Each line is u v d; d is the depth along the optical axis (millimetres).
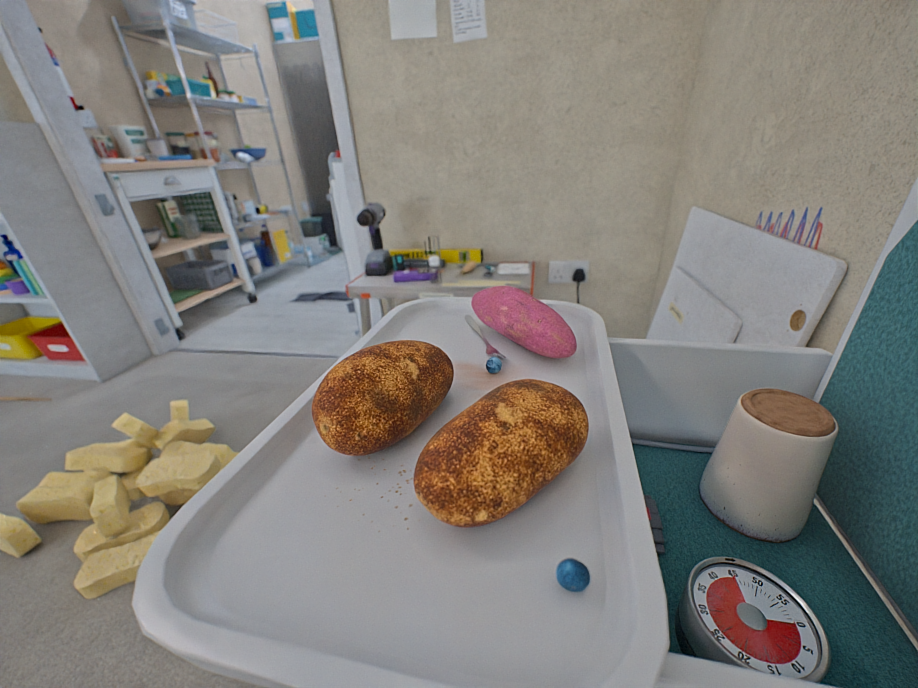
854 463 338
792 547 344
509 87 1197
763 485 331
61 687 719
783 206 685
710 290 885
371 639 168
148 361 1911
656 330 1118
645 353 436
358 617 176
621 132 1203
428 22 1153
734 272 793
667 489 407
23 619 832
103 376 1745
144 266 1872
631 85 1144
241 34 2987
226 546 212
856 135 531
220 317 2413
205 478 1019
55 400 1624
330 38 1202
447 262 1426
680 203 1185
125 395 1634
